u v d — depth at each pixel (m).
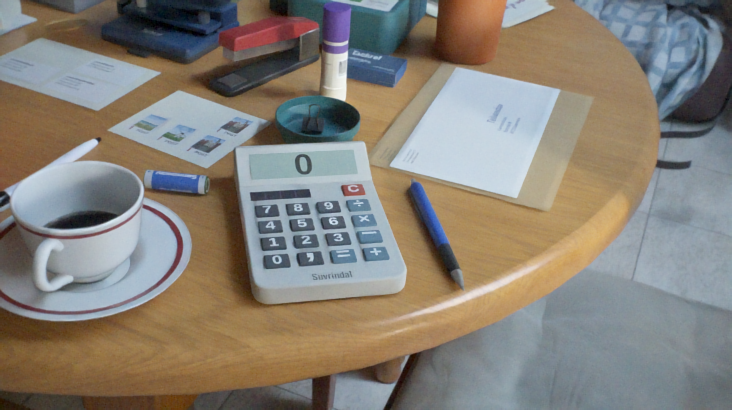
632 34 2.381
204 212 0.643
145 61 0.853
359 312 0.561
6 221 0.586
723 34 2.418
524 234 0.648
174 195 0.659
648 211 2.080
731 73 2.370
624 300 0.994
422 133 0.761
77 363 0.513
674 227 2.029
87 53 0.857
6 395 1.455
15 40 0.873
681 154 2.331
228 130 0.746
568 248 0.642
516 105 0.820
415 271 0.601
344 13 0.755
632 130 0.803
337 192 0.648
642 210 2.081
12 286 0.534
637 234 1.994
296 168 0.660
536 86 0.859
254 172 0.653
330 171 0.664
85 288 0.553
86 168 0.572
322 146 0.676
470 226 0.652
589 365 0.898
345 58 0.784
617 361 0.909
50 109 0.758
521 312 0.991
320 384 1.416
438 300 0.577
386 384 1.539
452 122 0.782
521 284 0.608
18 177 0.665
